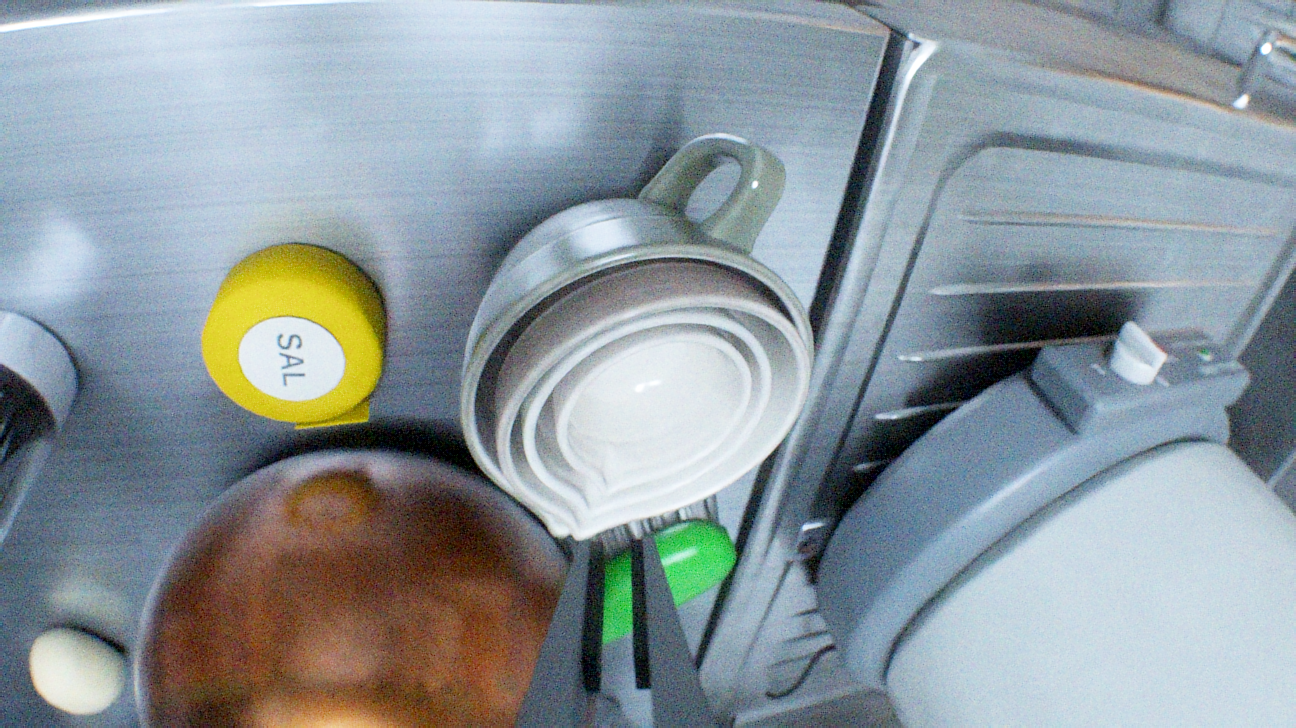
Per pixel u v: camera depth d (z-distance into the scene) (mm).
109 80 183
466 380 206
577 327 191
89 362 239
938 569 383
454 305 278
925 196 308
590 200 267
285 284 221
